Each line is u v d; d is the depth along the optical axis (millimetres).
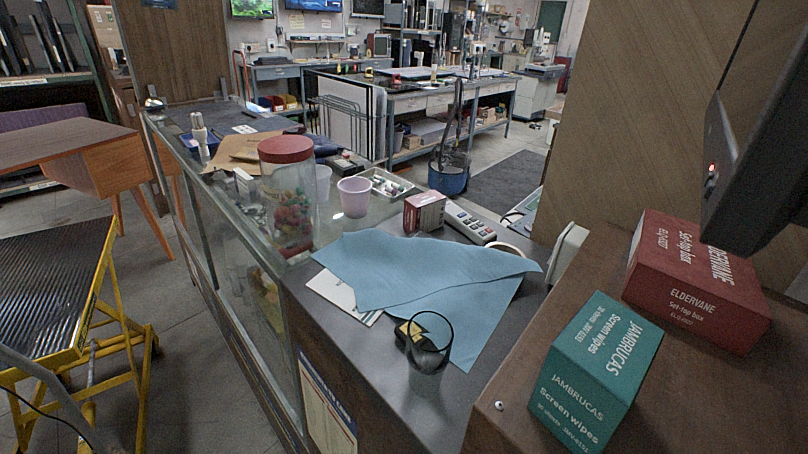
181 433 1240
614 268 449
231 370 1482
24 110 2492
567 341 241
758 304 319
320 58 4716
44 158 1383
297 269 575
